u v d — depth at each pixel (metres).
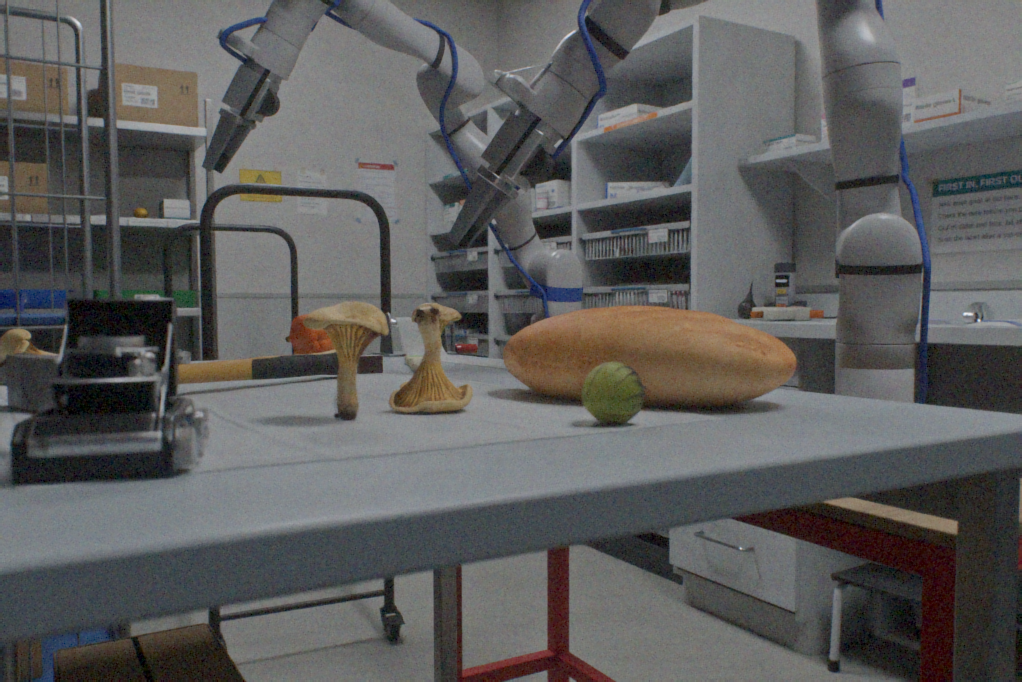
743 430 0.593
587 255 3.267
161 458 0.432
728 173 2.768
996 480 0.638
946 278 2.469
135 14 3.740
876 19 1.049
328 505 0.375
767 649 2.336
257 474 0.445
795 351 2.222
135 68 3.424
